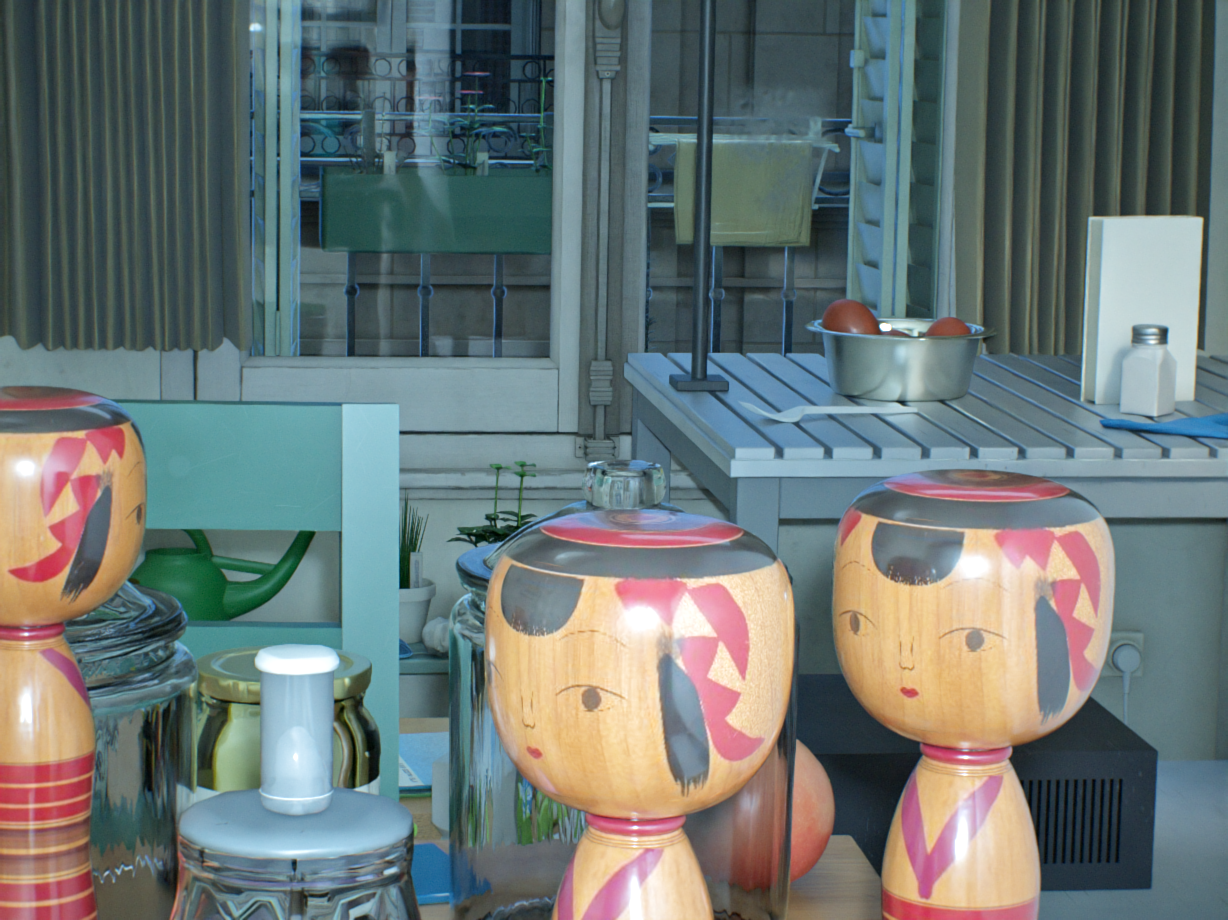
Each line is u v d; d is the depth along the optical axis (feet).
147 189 12.866
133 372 13.457
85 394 3.871
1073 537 3.245
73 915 3.913
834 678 12.155
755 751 2.991
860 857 5.405
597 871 3.043
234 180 12.824
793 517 10.255
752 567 2.969
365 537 6.164
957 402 11.366
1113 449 10.329
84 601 3.824
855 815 11.006
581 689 2.922
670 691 2.915
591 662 2.915
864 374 11.352
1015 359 12.711
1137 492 10.396
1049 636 3.232
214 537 13.609
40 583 3.770
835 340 11.416
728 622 2.929
